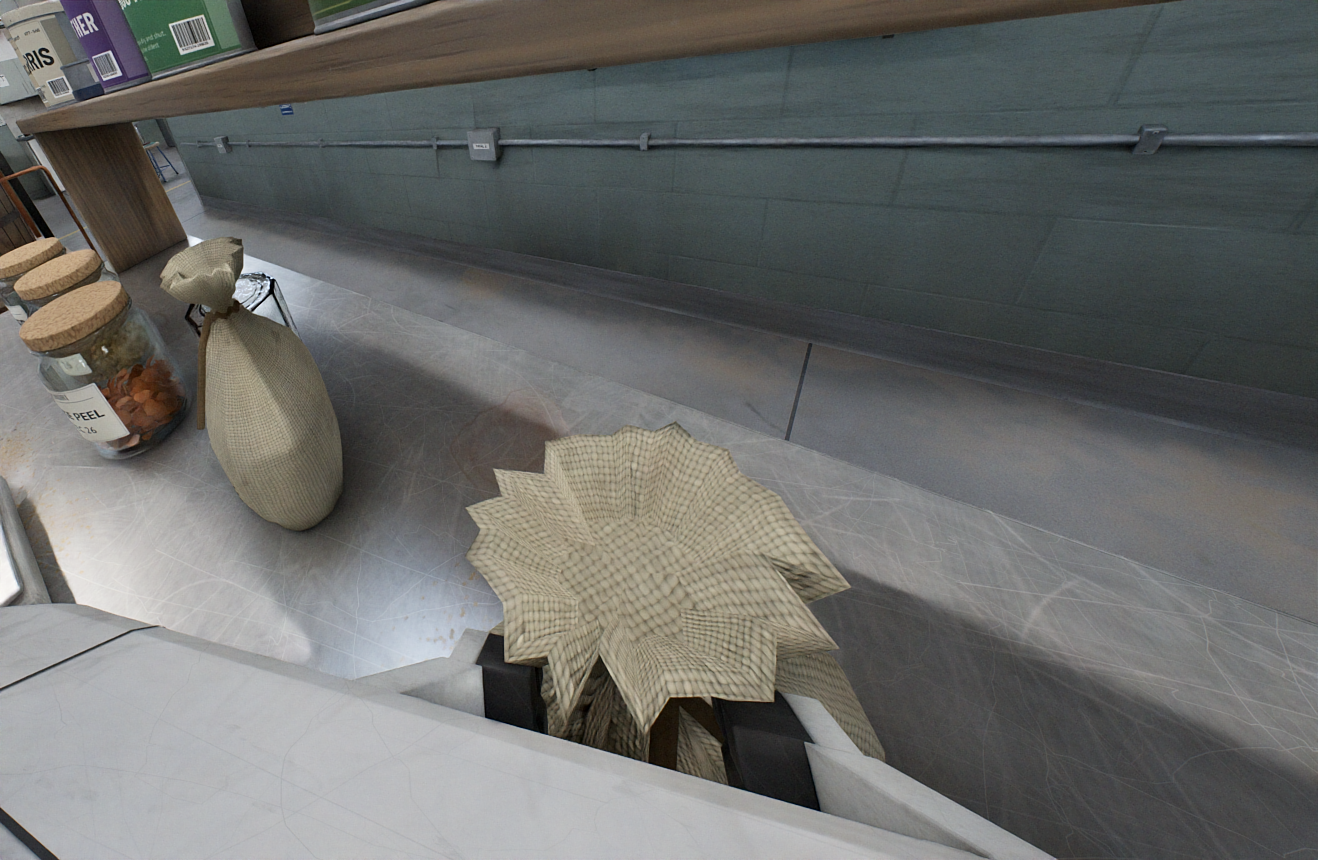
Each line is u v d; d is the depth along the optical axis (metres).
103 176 0.704
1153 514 0.839
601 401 0.303
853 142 1.062
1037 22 0.839
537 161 1.678
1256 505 0.816
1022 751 0.148
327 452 0.259
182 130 3.786
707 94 1.231
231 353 0.256
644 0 0.081
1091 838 0.133
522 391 0.327
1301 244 0.770
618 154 1.467
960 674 0.165
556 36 0.094
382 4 0.142
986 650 0.169
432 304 1.990
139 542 0.300
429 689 0.074
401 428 0.326
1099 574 0.178
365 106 2.158
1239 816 0.130
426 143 1.970
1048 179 0.915
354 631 0.225
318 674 0.062
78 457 0.386
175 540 0.294
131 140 0.723
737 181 1.280
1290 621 0.157
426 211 2.220
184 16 0.294
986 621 0.175
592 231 1.662
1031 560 0.186
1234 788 0.134
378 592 0.237
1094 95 0.835
